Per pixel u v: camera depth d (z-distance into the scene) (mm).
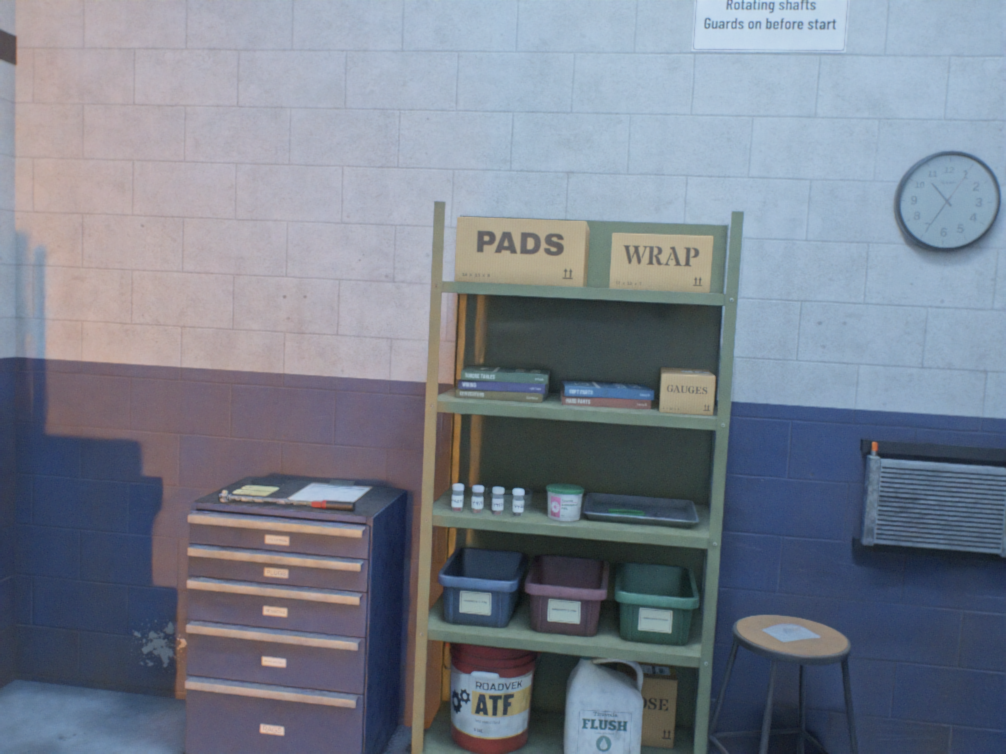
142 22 3308
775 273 3053
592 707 2868
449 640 2845
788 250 3041
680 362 3116
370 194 3236
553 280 2758
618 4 3058
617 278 2754
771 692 2677
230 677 2961
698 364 3107
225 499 2955
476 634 2831
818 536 3103
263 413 3362
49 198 3418
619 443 3169
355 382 3300
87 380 3455
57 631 3561
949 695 3082
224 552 2892
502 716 2939
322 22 3211
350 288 3274
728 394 2654
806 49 2979
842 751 3150
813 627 2892
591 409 2753
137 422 3439
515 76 3127
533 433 3211
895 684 3105
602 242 3122
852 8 2951
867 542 3003
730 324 2637
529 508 2966
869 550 3053
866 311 3021
